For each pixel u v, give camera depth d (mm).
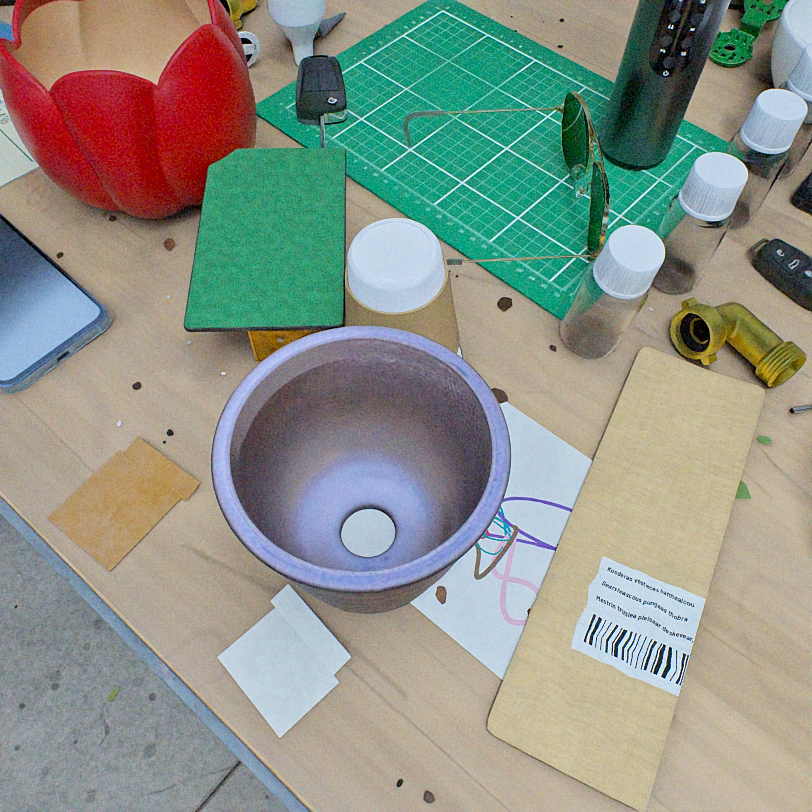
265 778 318
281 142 530
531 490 388
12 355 419
